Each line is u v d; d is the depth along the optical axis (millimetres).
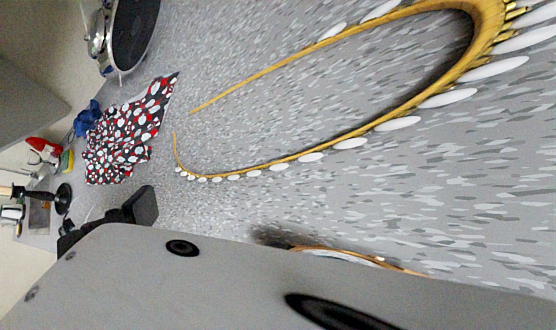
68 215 534
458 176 127
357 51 155
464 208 125
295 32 178
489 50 129
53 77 428
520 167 122
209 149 203
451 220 126
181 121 238
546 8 125
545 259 117
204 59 231
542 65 125
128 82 353
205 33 239
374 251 135
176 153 235
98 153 384
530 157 121
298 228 152
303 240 150
